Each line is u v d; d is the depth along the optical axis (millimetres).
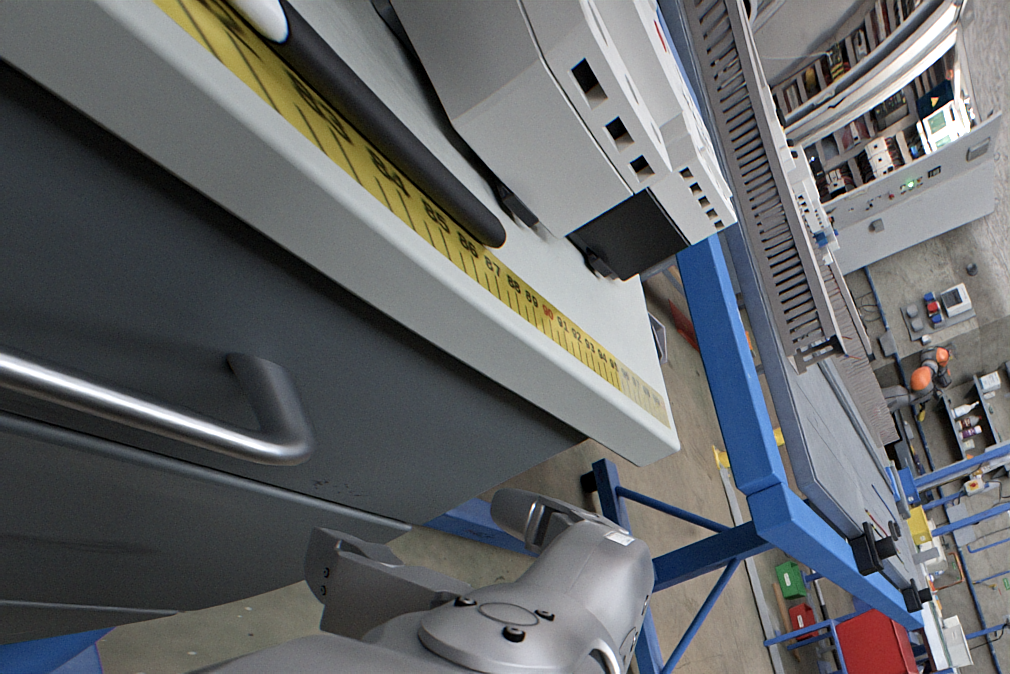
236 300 213
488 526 1170
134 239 202
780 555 3714
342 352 230
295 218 182
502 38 218
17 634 409
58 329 227
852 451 973
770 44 5217
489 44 219
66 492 295
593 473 1859
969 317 4980
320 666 89
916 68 4662
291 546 347
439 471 317
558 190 246
